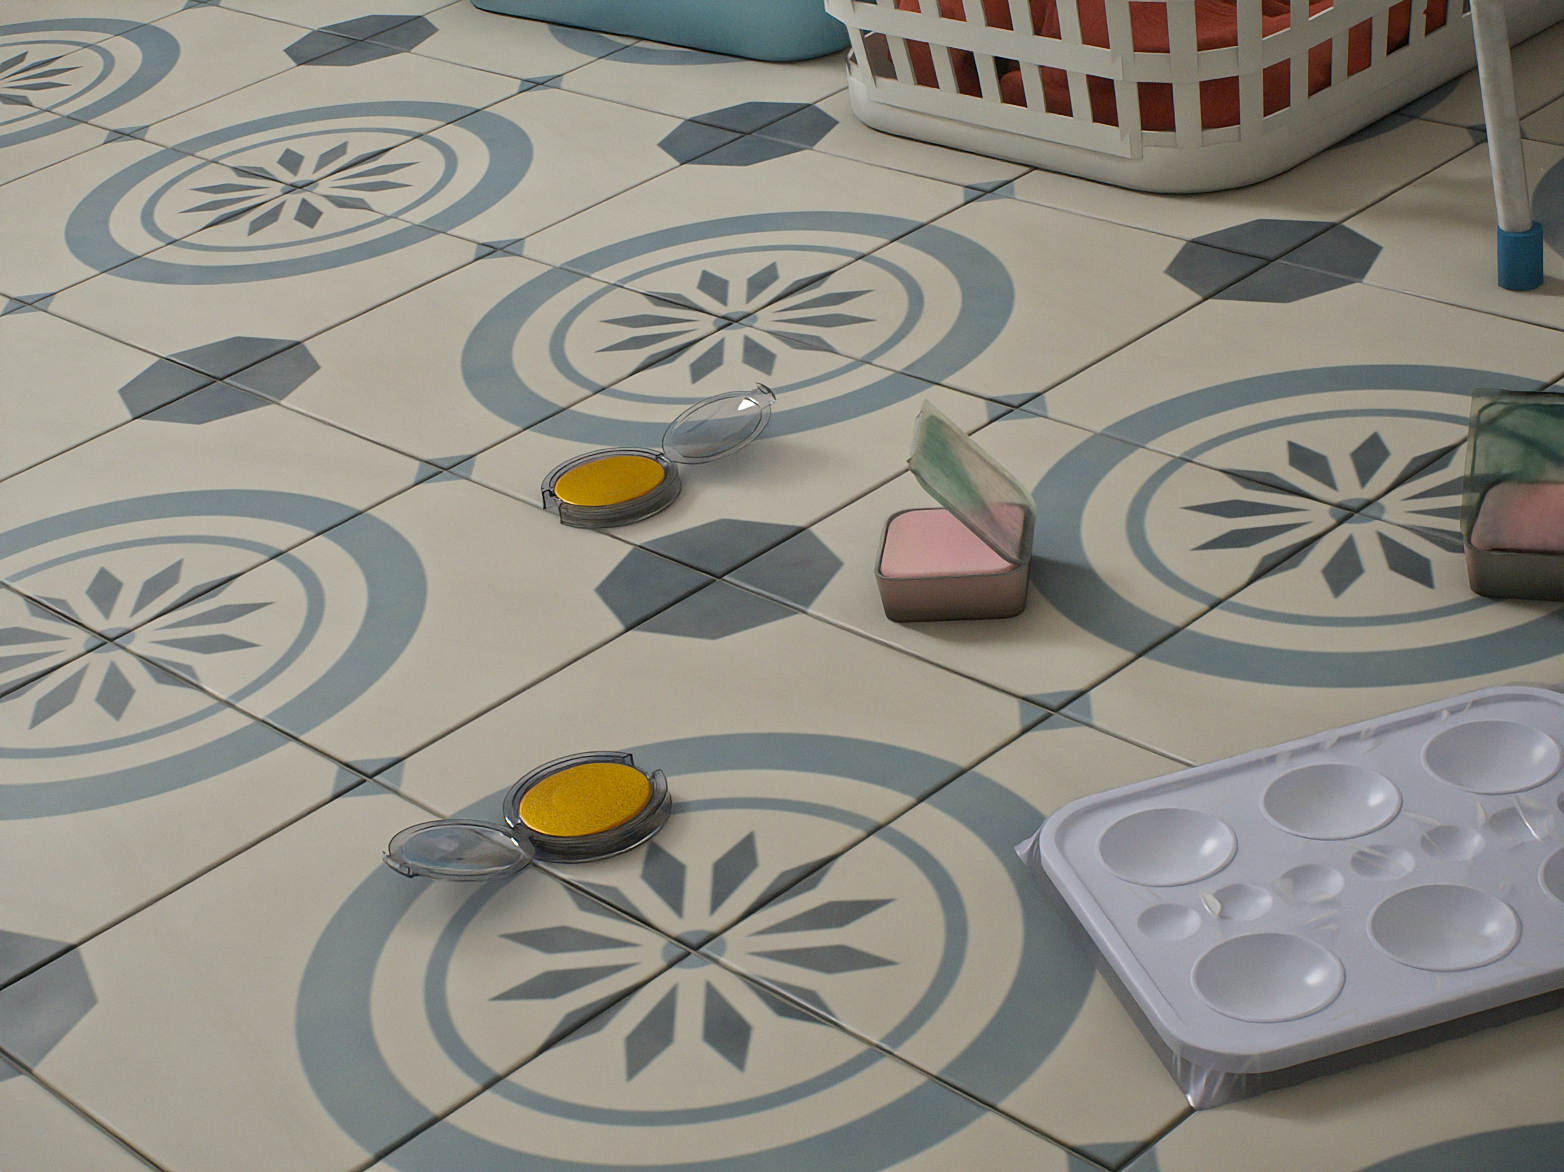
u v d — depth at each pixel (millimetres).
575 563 1399
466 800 1230
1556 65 1772
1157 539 1338
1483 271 1535
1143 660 1249
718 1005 1082
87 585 1452
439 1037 1090
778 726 1245
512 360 1615
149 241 1856
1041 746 1202
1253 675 1226
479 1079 1065
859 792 1193
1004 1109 1009
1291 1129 979
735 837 1177
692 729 1253
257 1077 1085
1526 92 1741
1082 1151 985
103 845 1240
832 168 1795
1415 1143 964
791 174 1797
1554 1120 964
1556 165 1641
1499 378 1427
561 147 1897
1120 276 1596
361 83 2066
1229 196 1670
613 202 1799
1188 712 1209
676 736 1250
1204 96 1705
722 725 1252
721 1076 1046
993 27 1714
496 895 1166
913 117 1804
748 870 1156
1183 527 1344
